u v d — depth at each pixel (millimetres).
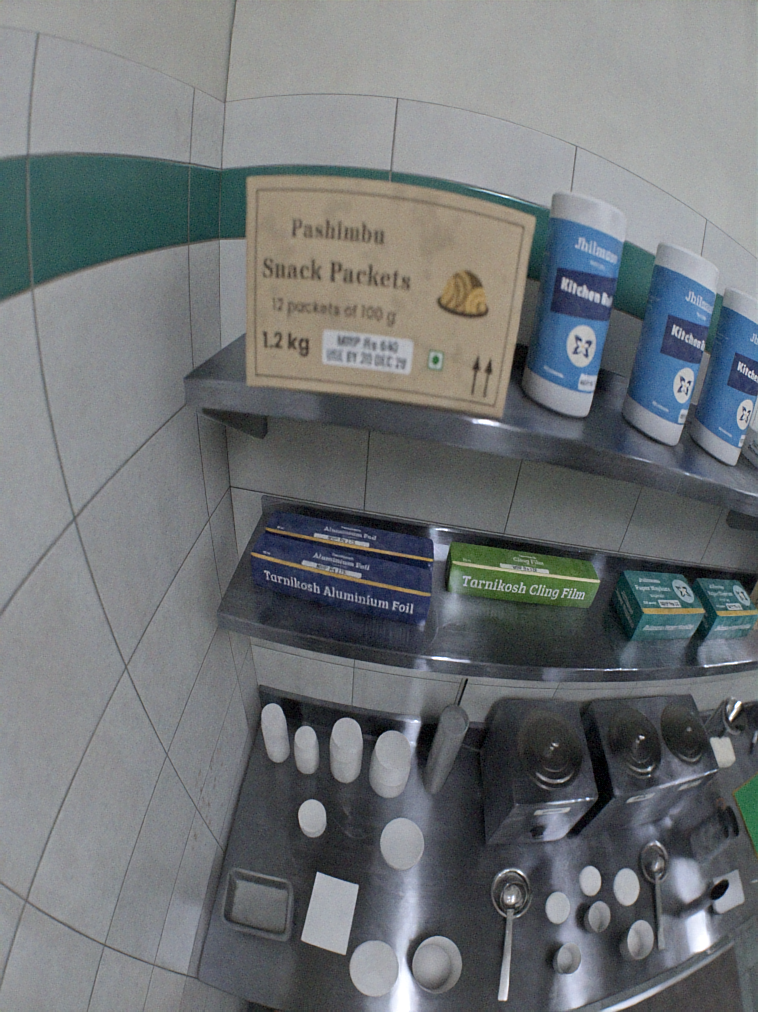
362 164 505
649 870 732
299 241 336
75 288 276
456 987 576
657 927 597
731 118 352
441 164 496
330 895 715
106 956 269
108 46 205
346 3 389
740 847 684
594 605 676
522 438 407
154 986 359
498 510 742
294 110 469
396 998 556
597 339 414
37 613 264
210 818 700
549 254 412
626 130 427
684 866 710
